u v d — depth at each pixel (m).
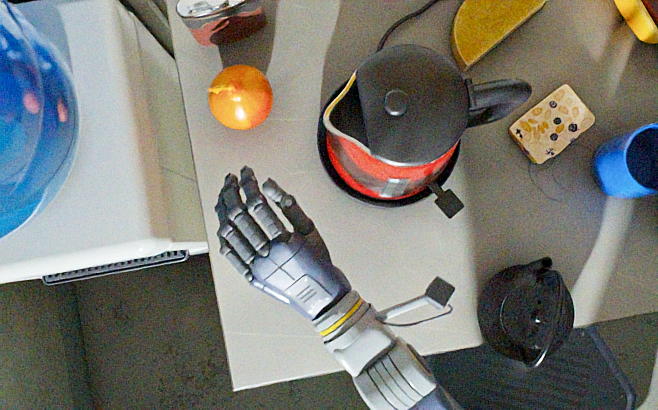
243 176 0.637
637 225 0.801
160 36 0.998
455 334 0.796
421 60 0.593
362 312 0.642
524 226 0.803
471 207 0.805
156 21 0.935
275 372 0.796
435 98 0.589
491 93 0.605
